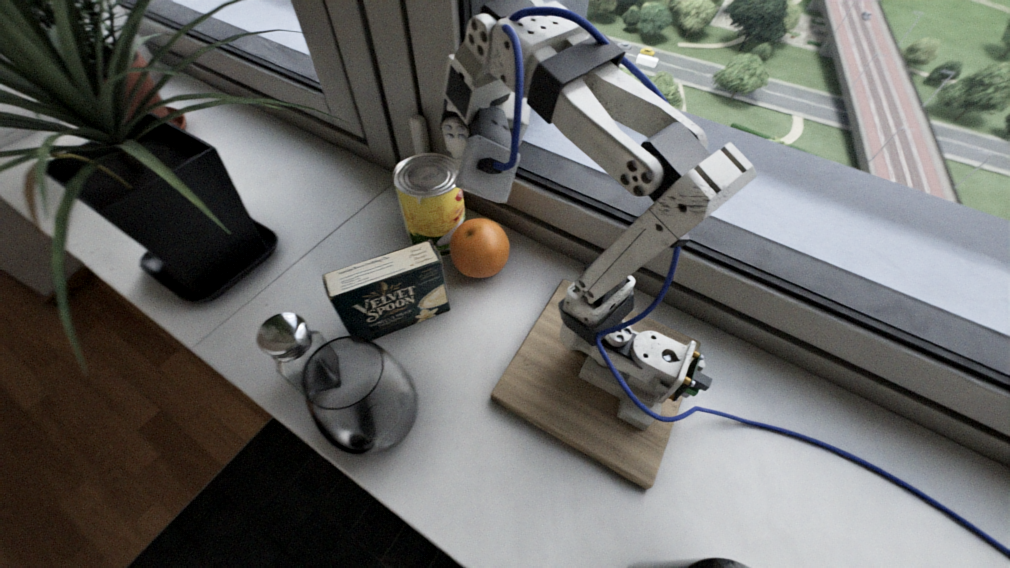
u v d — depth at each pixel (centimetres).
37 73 29.1
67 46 28.7
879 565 33.2
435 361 42.7
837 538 34.3
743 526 34.6
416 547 91.0
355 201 56.2
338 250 51.1
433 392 40.7
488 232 44.6
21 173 57.8
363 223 53.8
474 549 33.2
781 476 37.0
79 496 94.9
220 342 43.3
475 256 44.2
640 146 20.9
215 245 44.2
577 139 22.9
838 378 41.8
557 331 43.5
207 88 71.8
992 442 37.1
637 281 48.0
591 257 49.4
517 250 51.8
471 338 44.4
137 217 36.1
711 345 44.6
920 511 35.6
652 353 34.1
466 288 48.2
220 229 43.7
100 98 30.2
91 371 112.6
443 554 90.4
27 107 28.5
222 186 41.5
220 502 95.0
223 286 45.6
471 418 39.3
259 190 57.0
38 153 24.7
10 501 93.8
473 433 38.5
